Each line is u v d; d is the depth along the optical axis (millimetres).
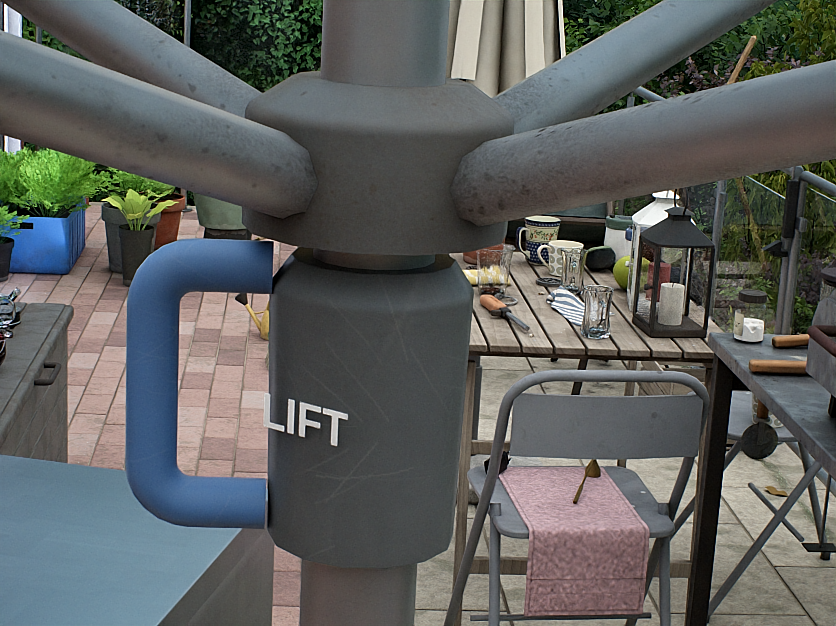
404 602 558
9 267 6747
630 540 3043
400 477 528
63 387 4082
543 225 4071
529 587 3032
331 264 526
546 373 2882
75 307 6361
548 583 3036
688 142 440
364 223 494
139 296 531
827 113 412
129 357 538
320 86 503
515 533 3015
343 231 495
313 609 557
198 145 454
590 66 602
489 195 491
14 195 6841
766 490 4680
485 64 4206
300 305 519
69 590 1692
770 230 8538
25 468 2050
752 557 3721
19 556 1772
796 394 2775
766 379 2861
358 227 494
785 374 2901
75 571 1741
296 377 526
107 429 4898
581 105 595
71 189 7142
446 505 547
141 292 530
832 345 2397
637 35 625
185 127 451
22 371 3493
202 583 1760
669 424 2951
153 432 541
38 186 6907
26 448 3490
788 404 2712
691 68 9217
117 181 6940
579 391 5501
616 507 3156
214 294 6705
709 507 3227
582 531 3029
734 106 432
